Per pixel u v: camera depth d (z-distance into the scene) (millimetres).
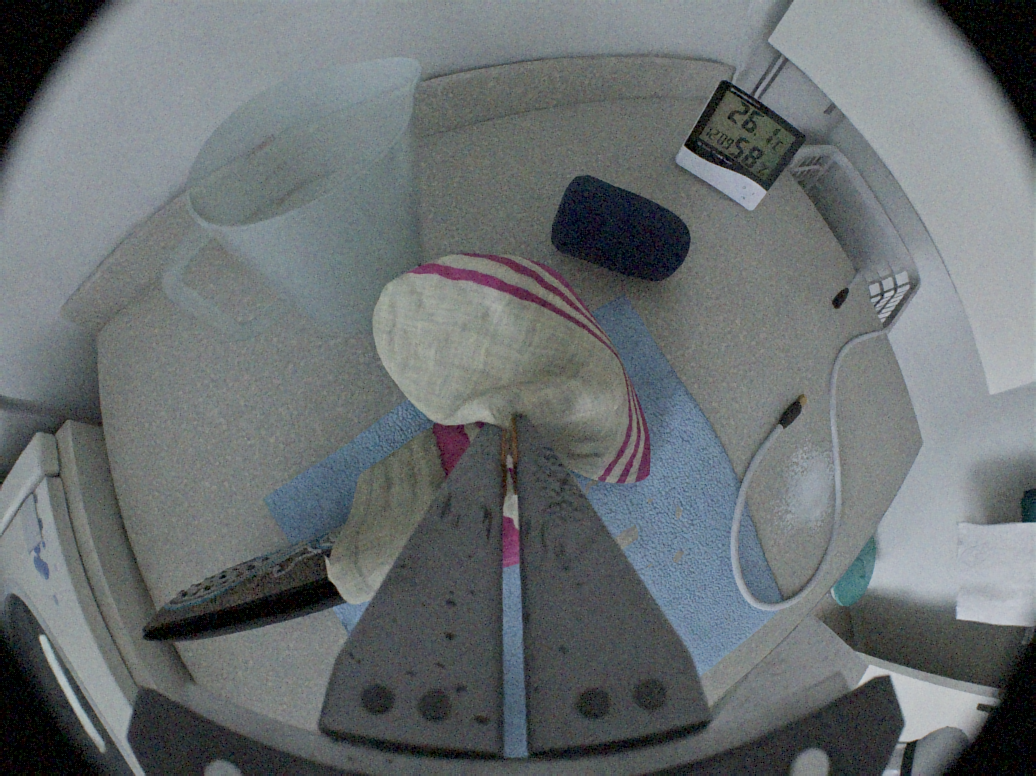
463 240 270
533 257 273
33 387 174
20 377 146
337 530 169
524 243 275
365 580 115
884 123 203
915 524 770
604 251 244
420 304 144
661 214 235
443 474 176
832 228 716
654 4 221
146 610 182
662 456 253
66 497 153
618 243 238
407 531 127
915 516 769
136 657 138
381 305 153
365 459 228
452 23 198
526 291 146
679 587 234
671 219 236
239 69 142
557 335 141
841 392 291
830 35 183
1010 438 366
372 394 239
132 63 72
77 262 152
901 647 801
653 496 247
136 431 204
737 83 378
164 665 163
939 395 617
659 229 233
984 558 336
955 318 501
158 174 166
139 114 110
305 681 188
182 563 191
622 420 170
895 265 641
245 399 225
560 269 274
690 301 283
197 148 176
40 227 92
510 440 114
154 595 177
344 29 162
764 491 258
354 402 236
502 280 144
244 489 213
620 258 245
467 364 146
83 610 117
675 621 228
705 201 313
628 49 283
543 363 139
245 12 103
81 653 100
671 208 304
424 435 214
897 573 862
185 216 203
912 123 167
